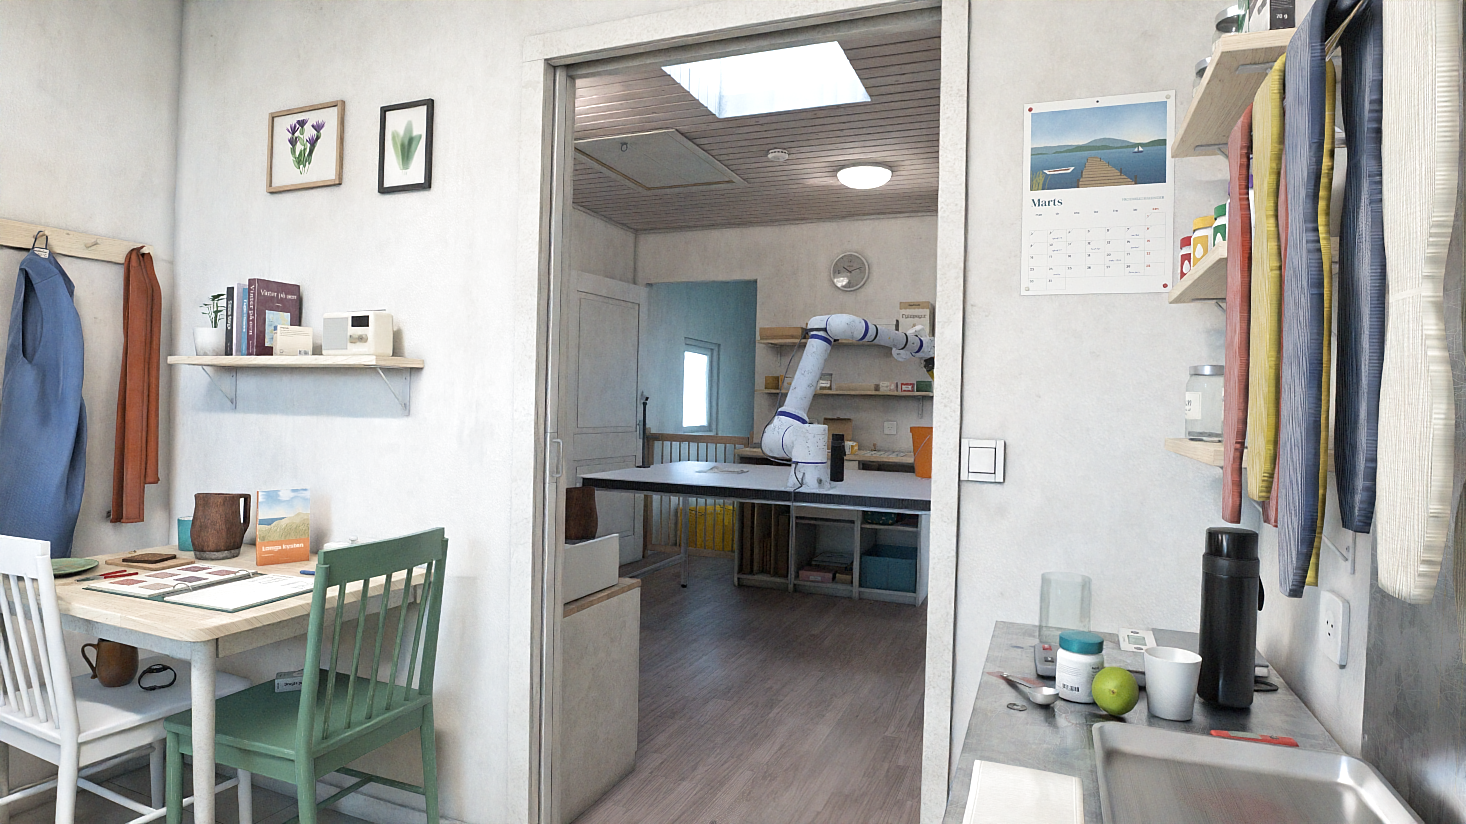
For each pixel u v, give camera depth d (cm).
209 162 247.2
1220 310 144.5
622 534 577.8
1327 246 71.3
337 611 166.5
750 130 378.4
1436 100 40.3
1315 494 61.3
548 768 206.8
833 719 304.1
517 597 200.9
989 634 159.8
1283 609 125.5
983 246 160.2
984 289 160.2
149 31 243.3
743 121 366.4
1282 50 96.5
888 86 321.3
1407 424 43.0
